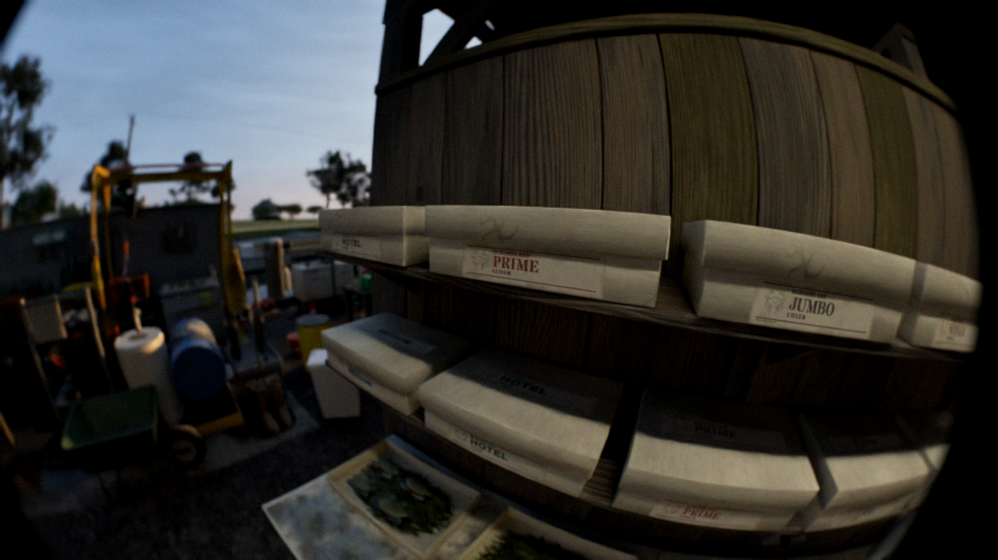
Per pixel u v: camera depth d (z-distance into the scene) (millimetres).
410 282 818
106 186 1704
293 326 4063
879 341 89
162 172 2431
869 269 105
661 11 792
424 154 800
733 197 386
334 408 2159
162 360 1352
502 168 671
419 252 530
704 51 354
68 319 672
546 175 606
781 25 211
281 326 4003
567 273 344
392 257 521
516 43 574
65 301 1150
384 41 878
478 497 713
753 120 331
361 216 558
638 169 491
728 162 381
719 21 301
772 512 157
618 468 402
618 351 554
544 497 693
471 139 703
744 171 364
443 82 730
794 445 212
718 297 239
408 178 847
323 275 4589
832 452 145
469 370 592
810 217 285
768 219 346
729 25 291
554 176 596
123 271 2278
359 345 677
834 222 247
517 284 383
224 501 1027
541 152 604
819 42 160
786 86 262
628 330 538
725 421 338
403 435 1046
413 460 874
